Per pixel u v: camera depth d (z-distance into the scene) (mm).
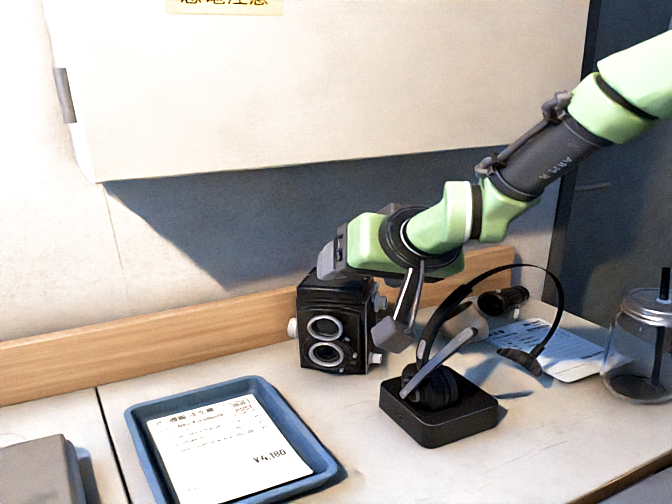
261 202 650
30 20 476
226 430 520
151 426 528
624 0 963
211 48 423
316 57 465
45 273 570
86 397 594
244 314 667
